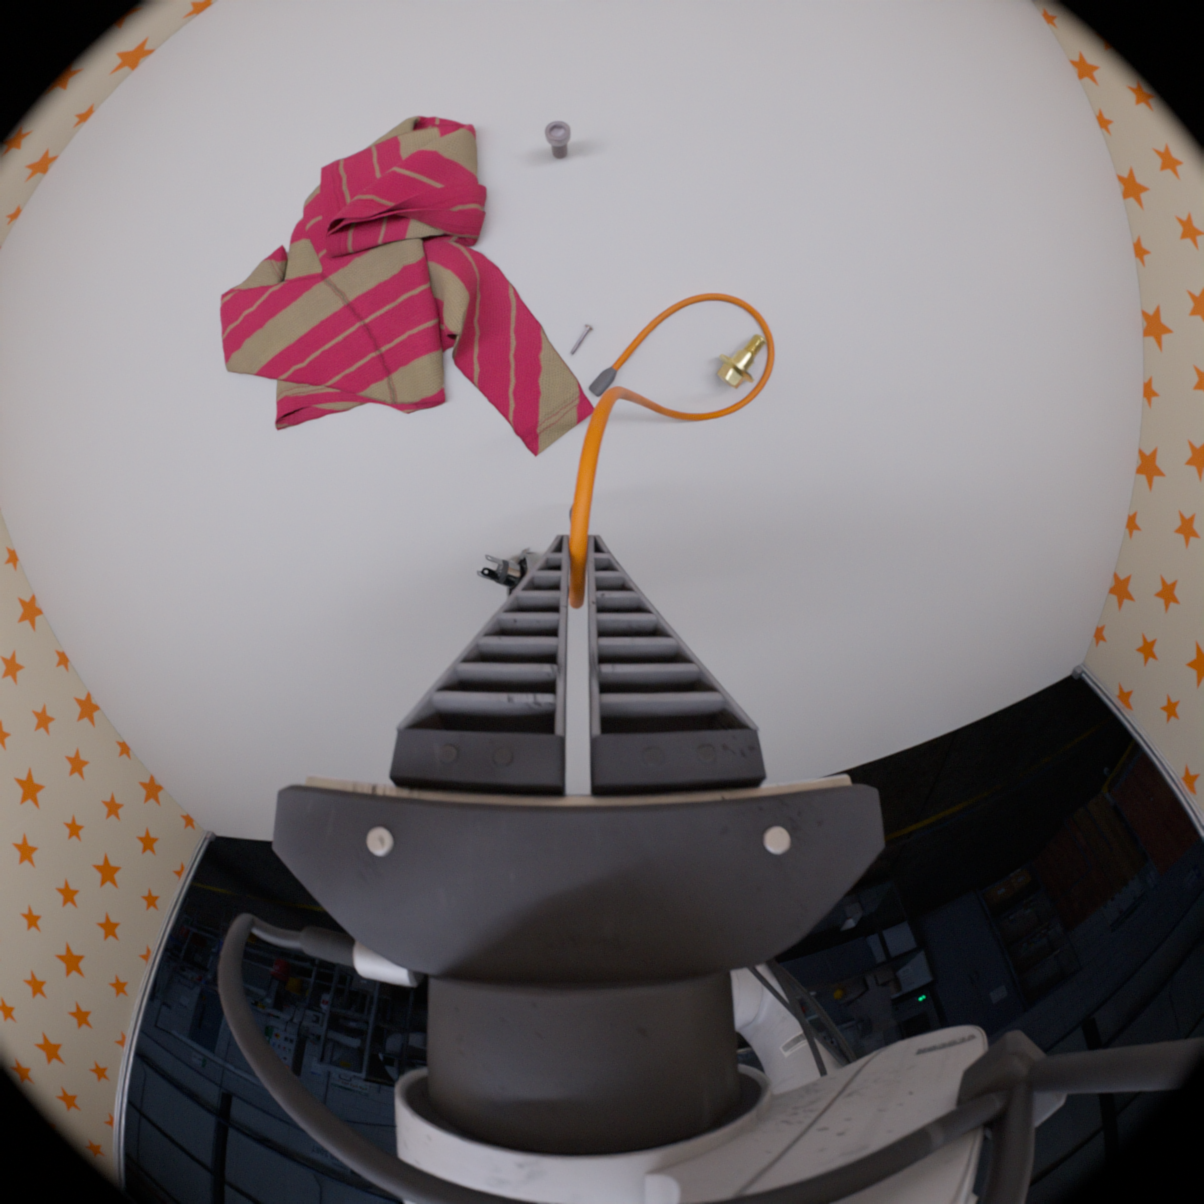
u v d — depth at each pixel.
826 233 0.274
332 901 0.070
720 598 0.452
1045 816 2.889
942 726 0.590
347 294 0.282
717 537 0.418
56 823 0.338
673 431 0.367
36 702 0.366
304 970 4.243
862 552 0.430
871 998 1.841
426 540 0.407
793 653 0.492
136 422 0.306
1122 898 2.389
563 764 0.101
